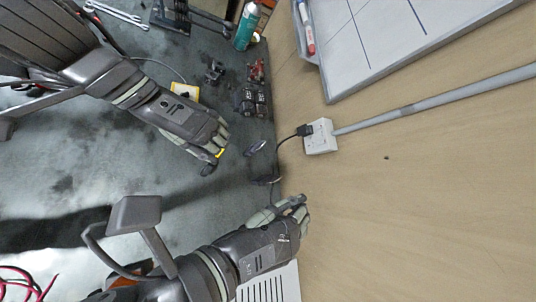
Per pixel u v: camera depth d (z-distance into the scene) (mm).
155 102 170
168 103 179
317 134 392
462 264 195
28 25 98
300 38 399
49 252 294
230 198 473
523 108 167
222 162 495
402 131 261
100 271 315
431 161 227
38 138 332
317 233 409
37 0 96
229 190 479
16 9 93
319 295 388
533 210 158
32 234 292
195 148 226
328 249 375
